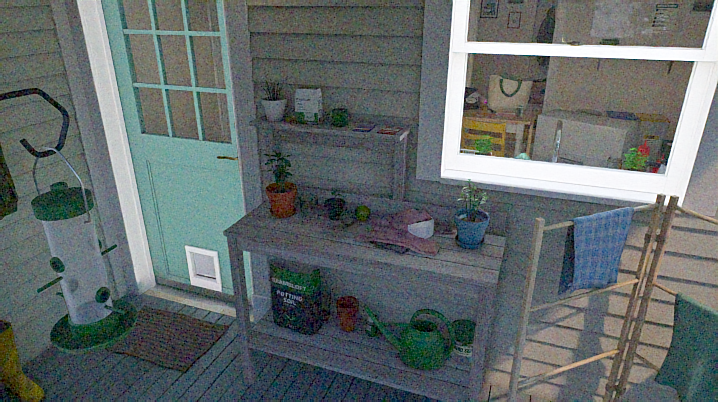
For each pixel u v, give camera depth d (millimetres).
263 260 2665
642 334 2048
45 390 2411
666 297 1952
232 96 2336
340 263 1954
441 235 2057
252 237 2053
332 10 2022
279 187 2285
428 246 1937
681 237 1854
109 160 2803
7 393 2392
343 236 2054
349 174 2274
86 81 2642
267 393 2382
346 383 2440
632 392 2166
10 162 2363
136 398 2357
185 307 3036
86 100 2694
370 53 2024
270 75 2231
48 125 2523
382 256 1897
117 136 2808
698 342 1712
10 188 2304
